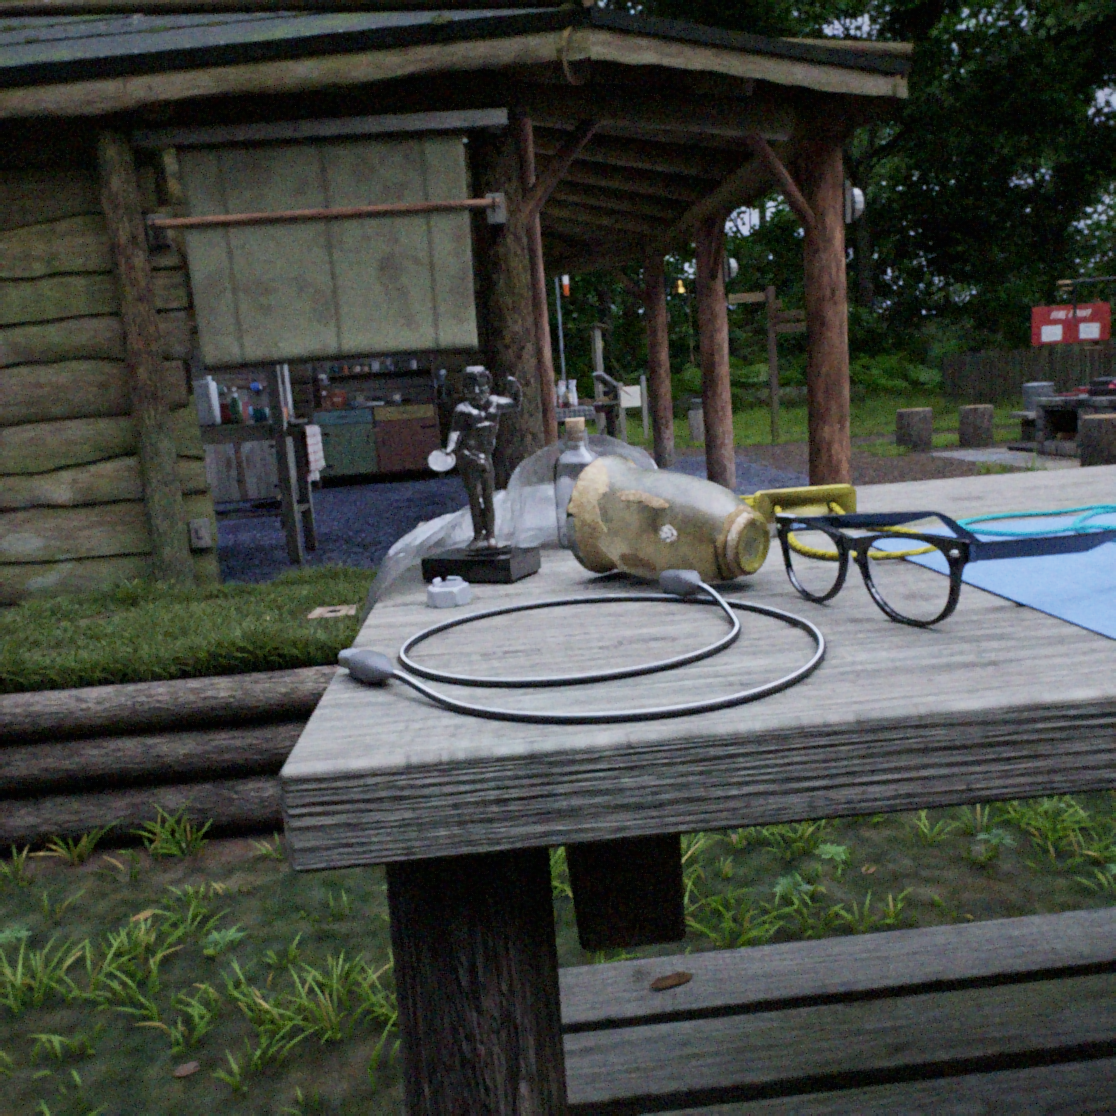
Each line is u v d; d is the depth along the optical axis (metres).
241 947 1.621
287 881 1.838
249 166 3.807
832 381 5.182
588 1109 0.845
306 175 3.829
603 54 3.758
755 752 0.352
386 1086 1.262
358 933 1.637
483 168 3.975
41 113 3.574
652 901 0.399
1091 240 21.186
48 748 1.998
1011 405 15.608
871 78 4.763
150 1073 1.325
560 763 0.348
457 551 0.696
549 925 0.408
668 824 0.355
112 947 1.652
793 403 18.985
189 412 3.983
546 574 0.678
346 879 1.828
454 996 0.385
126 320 3.767
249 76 3.619
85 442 3.968
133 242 3.736
